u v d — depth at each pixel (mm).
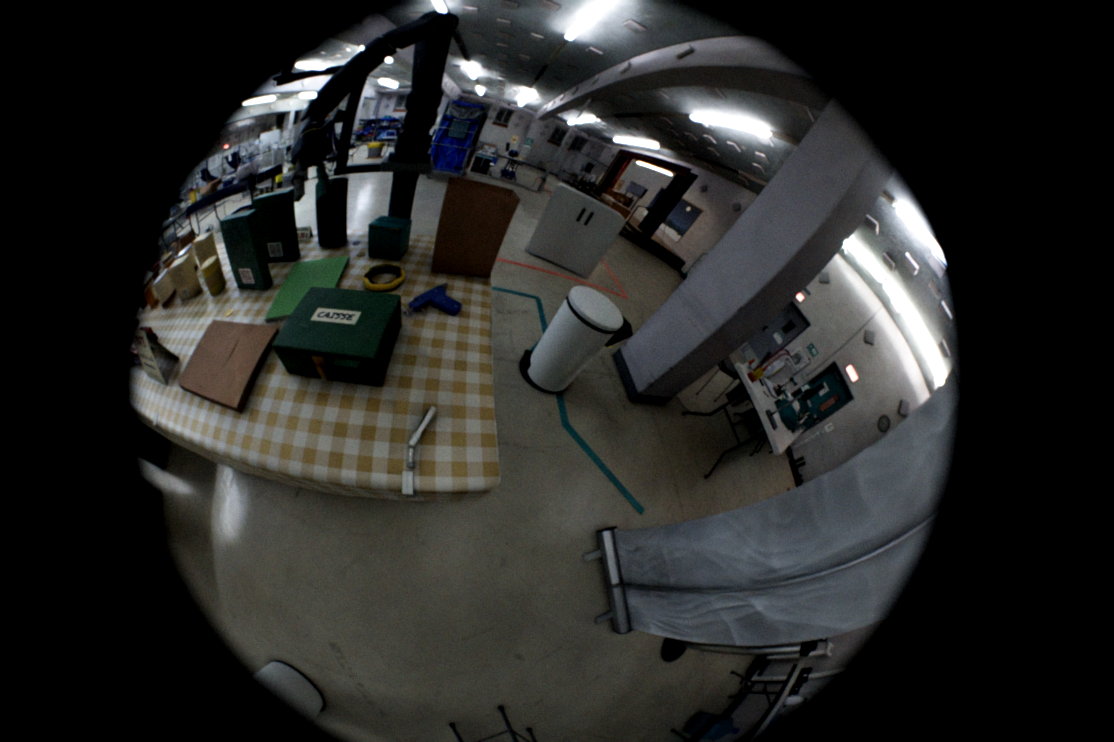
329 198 303
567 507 1097
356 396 302
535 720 303
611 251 4003
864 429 1691
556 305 2024
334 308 275
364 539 637
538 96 5075
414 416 333
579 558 961
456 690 355
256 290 252
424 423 323
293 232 284
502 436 1171
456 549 789
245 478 416
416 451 307
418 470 294
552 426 1329
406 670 345
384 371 334
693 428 1949
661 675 572
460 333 459
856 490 190
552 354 1225
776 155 1388
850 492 206
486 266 569
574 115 6595
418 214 2096
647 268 4556
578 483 1197
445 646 501
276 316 262
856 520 157
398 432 309
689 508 1410
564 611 773
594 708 392
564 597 818
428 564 703
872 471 155
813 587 184
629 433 1553
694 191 5685
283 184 1344
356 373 290
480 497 377
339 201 335
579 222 2084
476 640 567
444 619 583
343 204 356
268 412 204
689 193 5909
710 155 3588
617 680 544
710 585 509
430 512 831
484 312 521
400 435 308
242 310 216
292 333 219
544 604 770
